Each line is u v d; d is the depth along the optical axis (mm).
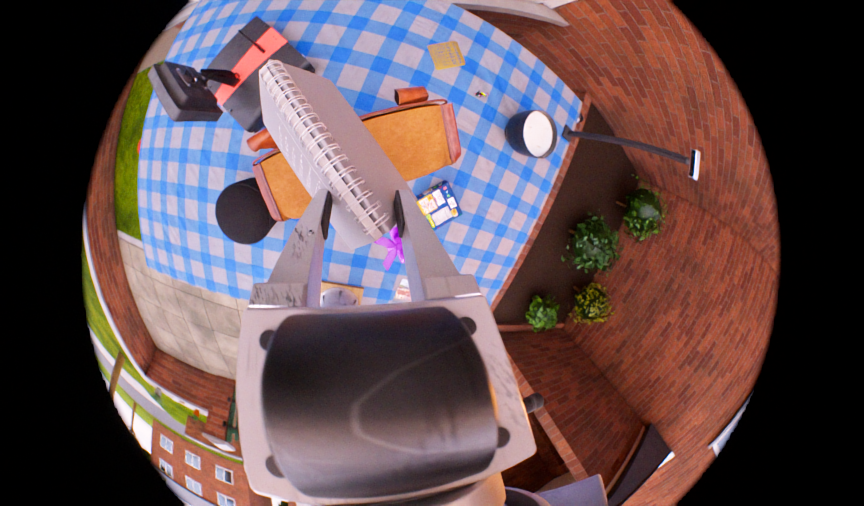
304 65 342
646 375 1423
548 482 1707
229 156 428
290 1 216
